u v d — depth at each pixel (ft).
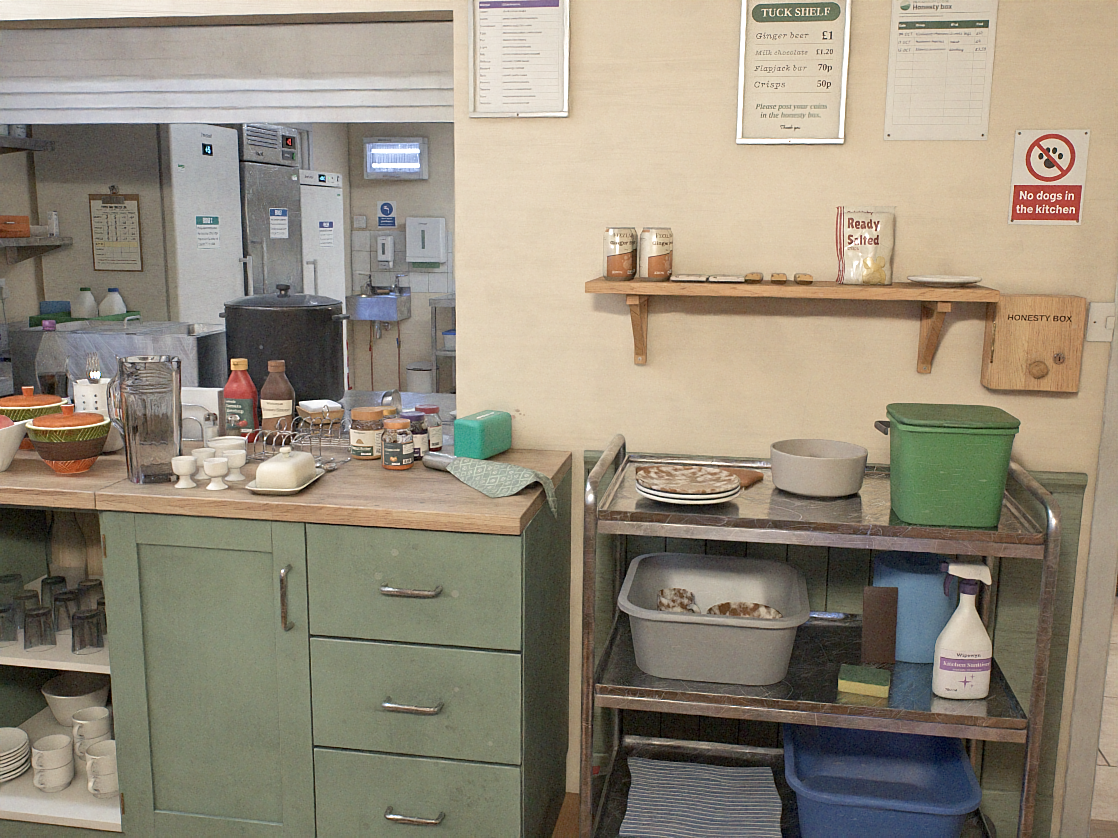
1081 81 7.442
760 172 7.914
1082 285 7.677
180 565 7.201
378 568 6.929
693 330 8.205
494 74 8.094
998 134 7.592
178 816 7.531
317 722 7.208
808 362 8.101
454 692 6.995
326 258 19.862
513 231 8.304
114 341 10.200
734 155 7.923
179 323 11.065
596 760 8.931
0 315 14.457
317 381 10.127
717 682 6.993
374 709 7.117
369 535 6.898
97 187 14.726
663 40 7.863
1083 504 7.946
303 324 9.951
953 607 7.350
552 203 8.214
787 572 7.825
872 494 7.259
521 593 6.803
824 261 7.950
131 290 14.914
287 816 7.380
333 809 7.308
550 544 7.732
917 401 8.017
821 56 7.679
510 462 8.098
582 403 8.456
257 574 7.115
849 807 6.919
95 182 14.718
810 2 7.627
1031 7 7.412
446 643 6.942
